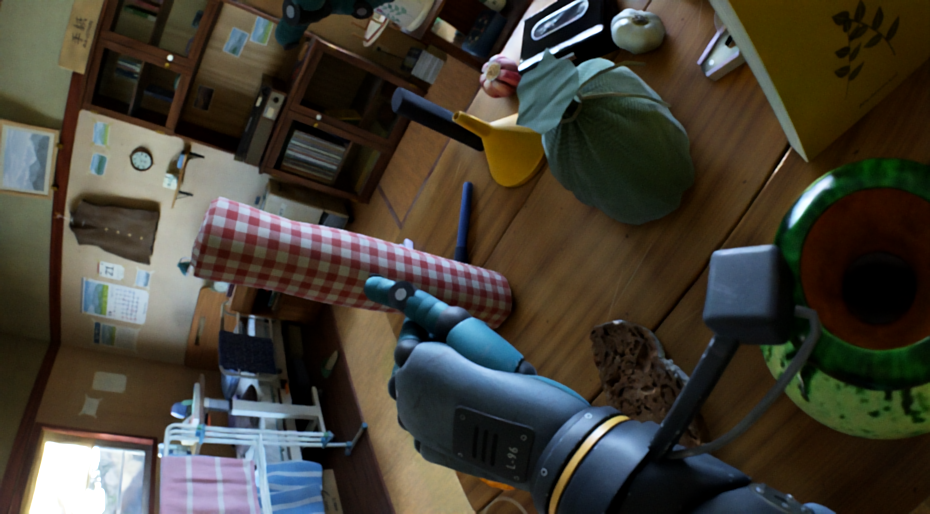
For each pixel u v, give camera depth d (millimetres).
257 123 1988
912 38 154
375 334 2111
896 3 135
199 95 2071
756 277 106
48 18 1482
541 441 174
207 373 3136
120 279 2446
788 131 213
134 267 2454
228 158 2382
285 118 2044
